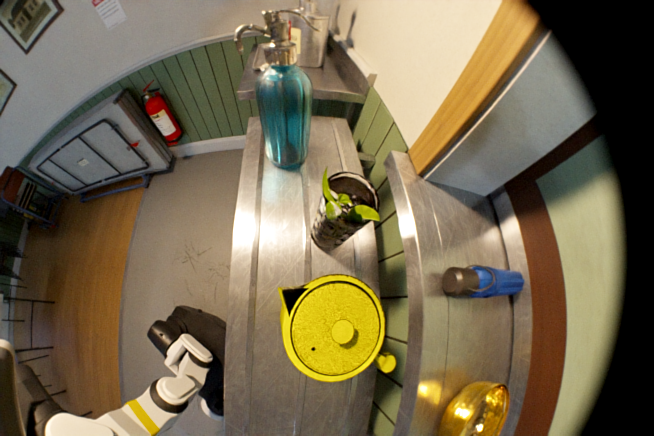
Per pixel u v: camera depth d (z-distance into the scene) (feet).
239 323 1.061
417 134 0.758
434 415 0.475
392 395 0.889
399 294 1.062
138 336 3.691
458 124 0.410
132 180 5.010
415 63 0.527
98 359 3.619
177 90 2.779
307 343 0.532
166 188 4.662
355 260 1.066
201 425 3.016
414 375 0.594
